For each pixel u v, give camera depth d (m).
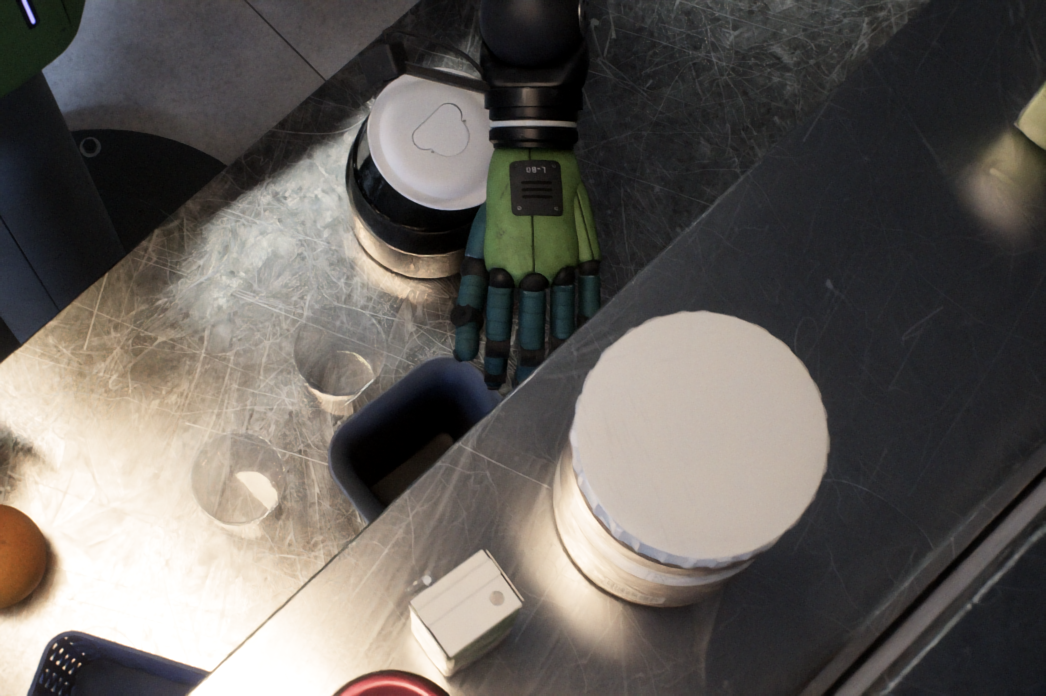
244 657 1.115
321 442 1.615
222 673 1.112
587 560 1.096
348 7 2.649
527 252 1.330
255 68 2.621
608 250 1.669
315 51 2.631
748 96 1.710
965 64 1.228
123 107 2.598
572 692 1.119
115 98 2.600
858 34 1.730
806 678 1.115
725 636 1.132
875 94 1.220
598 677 1.122
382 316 1.644
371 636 1.121
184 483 1.601
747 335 0.994
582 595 1.133
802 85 1.715
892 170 1.208
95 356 1.624
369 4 2.652
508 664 1.121
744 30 1.725
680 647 1.129
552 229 1.338
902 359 1.178
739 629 1.133
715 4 1.730
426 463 1.612
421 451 1.614
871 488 1.158
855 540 1.149
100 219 2.022
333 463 1.471
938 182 1.207
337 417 1.621
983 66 1.228
